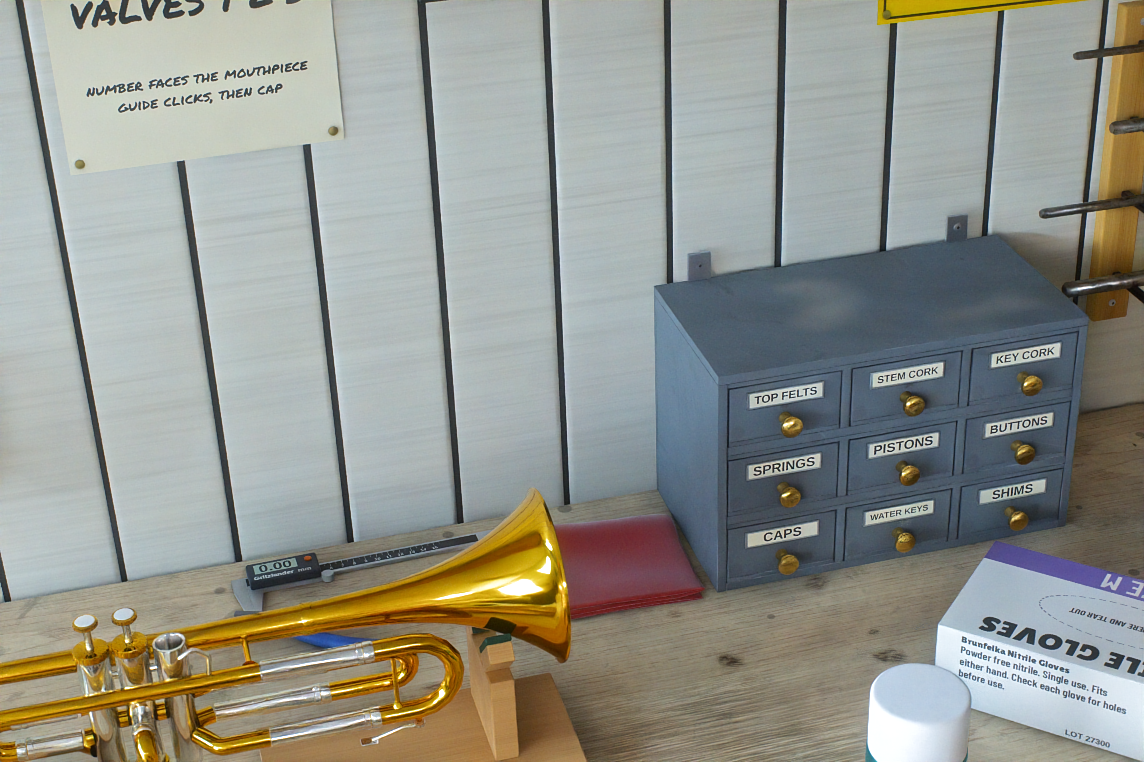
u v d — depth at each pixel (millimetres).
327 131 1445
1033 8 1559
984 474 1548
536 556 1268
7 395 1479
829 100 1550
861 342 1474
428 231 1509
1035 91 1598
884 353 1464
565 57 1470
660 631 1489
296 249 1487
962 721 1102
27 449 1505
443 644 1263
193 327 1494
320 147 1452
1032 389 1494
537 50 1462
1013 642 1348
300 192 1465
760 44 1510
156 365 1501
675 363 1546
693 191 1557
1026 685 1353
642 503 1654
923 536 1562
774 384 1450
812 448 1489
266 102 1421
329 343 1535
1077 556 1559
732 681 1430
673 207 1559
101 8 1355
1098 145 1641
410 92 1450
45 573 1563
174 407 1523
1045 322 1493
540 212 1528
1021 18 1561
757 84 1526
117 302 1467
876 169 1593
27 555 1551
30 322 1455
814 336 1485
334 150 1456
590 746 1370
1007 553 1446
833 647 1463
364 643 1250
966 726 1110
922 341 1472
